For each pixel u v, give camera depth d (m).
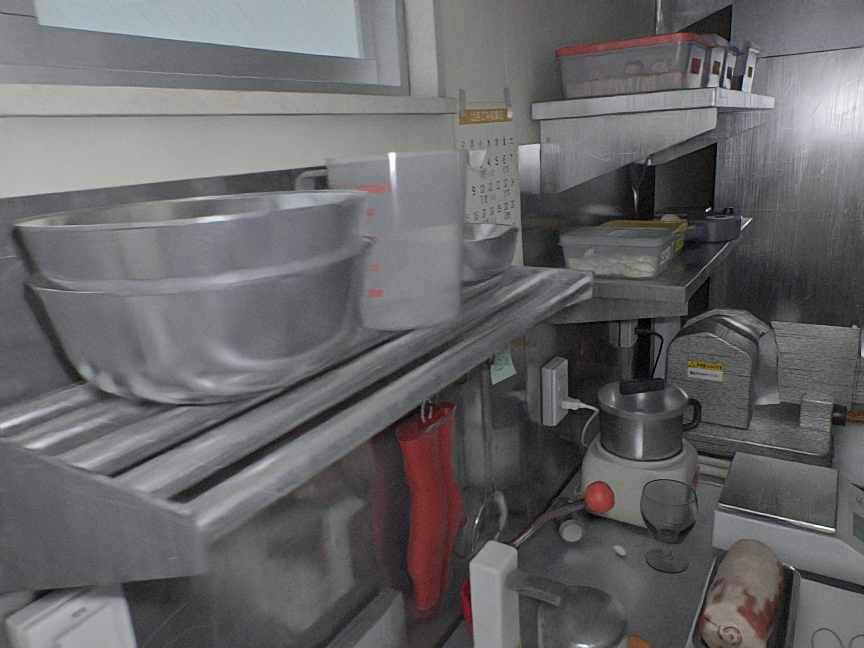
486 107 0.988
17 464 0.352
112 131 0.493
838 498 1.180
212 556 0.613
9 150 0.434
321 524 0.745
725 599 0.910
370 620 0.798
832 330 1.471
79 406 0.448
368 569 0.833
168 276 0.324
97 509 0.316
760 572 0.974
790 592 1.007
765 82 1.761
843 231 1.756
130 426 0.376
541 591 0.809
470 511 1.067
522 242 1.144
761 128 1.795
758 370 1.565
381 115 0.772
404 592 0.914
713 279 1.966
